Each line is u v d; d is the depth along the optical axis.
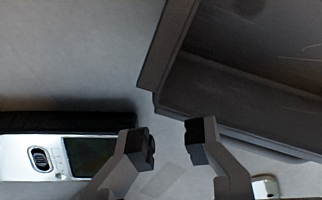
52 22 0.197
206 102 0.166
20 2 0.190
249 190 0.100
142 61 0.213
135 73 0.219
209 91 0.178
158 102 0.145
